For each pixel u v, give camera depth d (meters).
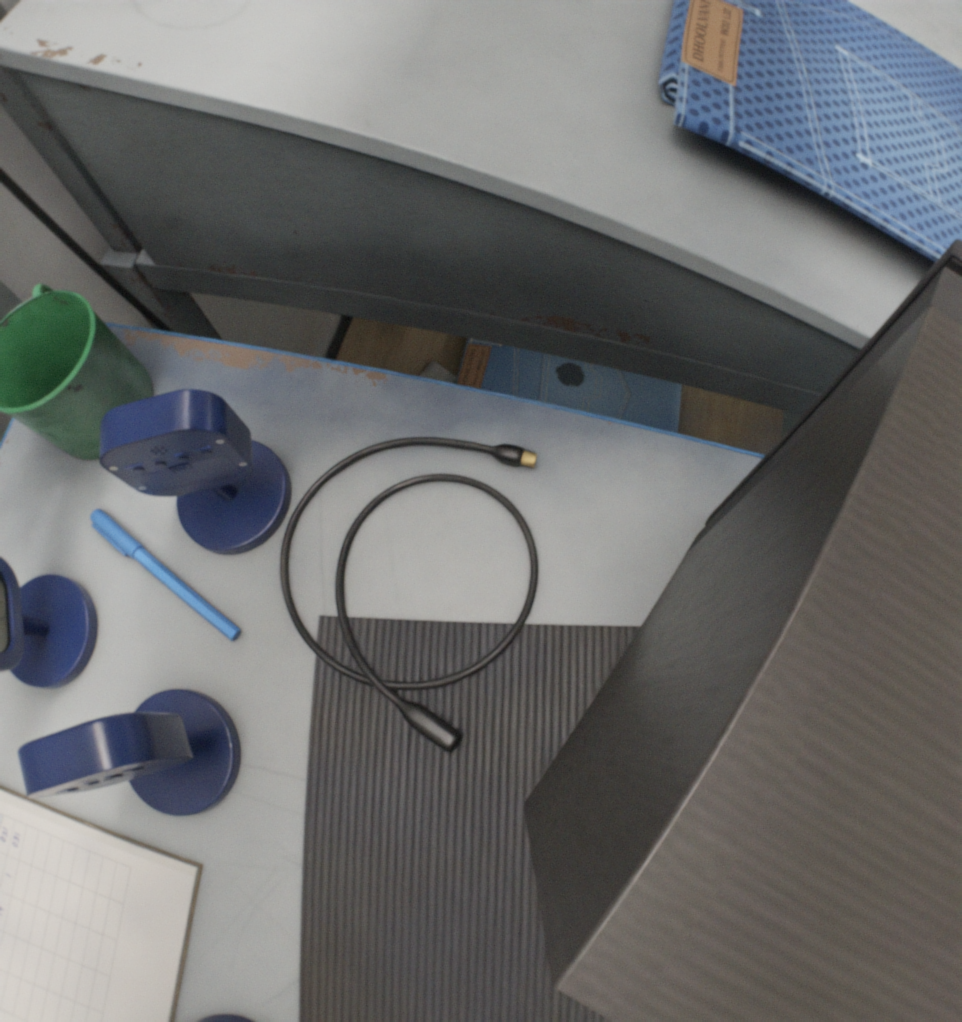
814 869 0.102
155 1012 0.293
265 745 0.347
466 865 0.325
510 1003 0.302
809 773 0.107
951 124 0.428
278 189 0.384
